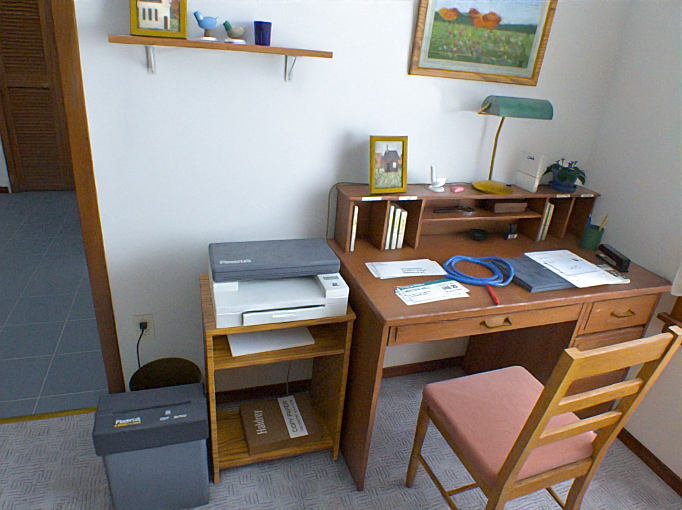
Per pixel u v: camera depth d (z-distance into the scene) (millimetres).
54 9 1188
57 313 2421
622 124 1838
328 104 1549
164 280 1628
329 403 1713
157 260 1589
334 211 1728
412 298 1368
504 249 1802
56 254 3048
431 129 1711
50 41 3713
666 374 1715
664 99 1660
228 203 1584
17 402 1817
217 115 1450
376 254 1649
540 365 1765
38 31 3670
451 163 1802
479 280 1495
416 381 2177
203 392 1428
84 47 1256
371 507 1542
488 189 1735
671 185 1659
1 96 3757
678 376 1669
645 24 1705
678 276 1471
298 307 1430
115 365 1691
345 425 1687
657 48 1668
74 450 1636
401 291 1404
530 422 1033
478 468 1192
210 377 1374
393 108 1629
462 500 1594
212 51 1367
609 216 1928
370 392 1426
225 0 1320
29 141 3984
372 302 1339
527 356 1834
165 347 1744
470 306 1358
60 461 1586
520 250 1807
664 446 1730
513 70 1703
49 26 3666
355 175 1693
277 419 1712
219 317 1291
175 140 1442
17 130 3922
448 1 1508
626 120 1819
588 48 1778
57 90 3881
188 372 1735
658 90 1679
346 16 1446
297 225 1704
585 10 1702
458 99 1694
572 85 1828
